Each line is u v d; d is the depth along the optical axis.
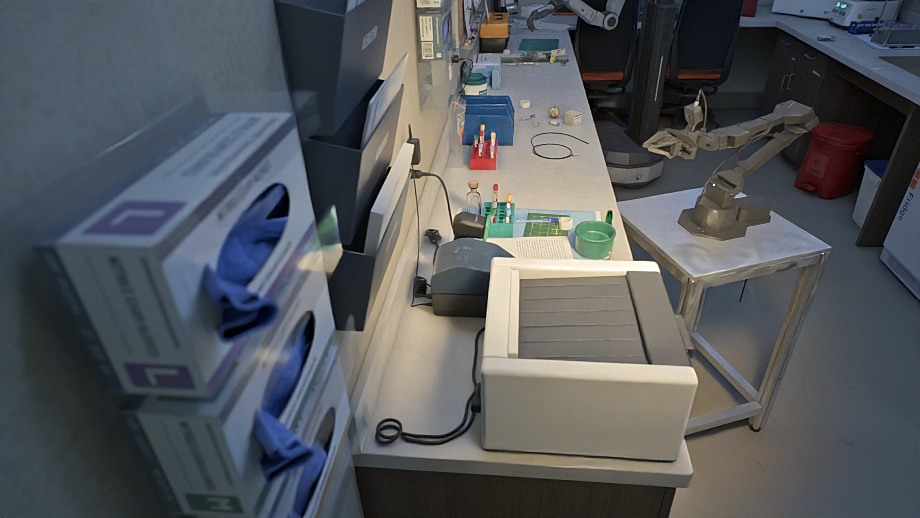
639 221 1.892
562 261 1.232
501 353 0.994
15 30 0.342
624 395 0.957
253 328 0.393
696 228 1.826
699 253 1.719
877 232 3.174
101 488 0.424
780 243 1.753
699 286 1.645
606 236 1.651
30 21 0.352
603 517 1.112
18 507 0.354
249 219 0.479
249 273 0.472
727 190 1.753
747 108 5.219
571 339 1.056
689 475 1.022
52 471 0.379
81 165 0.395
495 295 1.137
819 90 3.716
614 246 1.671
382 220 0.866
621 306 1.120
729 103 5.216
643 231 1.837
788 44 4.097
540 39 3.962
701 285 1.645
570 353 1.024
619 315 1.098
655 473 1.027
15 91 0.343
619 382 0.942
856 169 3.644
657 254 1.777
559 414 0.996
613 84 4.568
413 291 1.492
